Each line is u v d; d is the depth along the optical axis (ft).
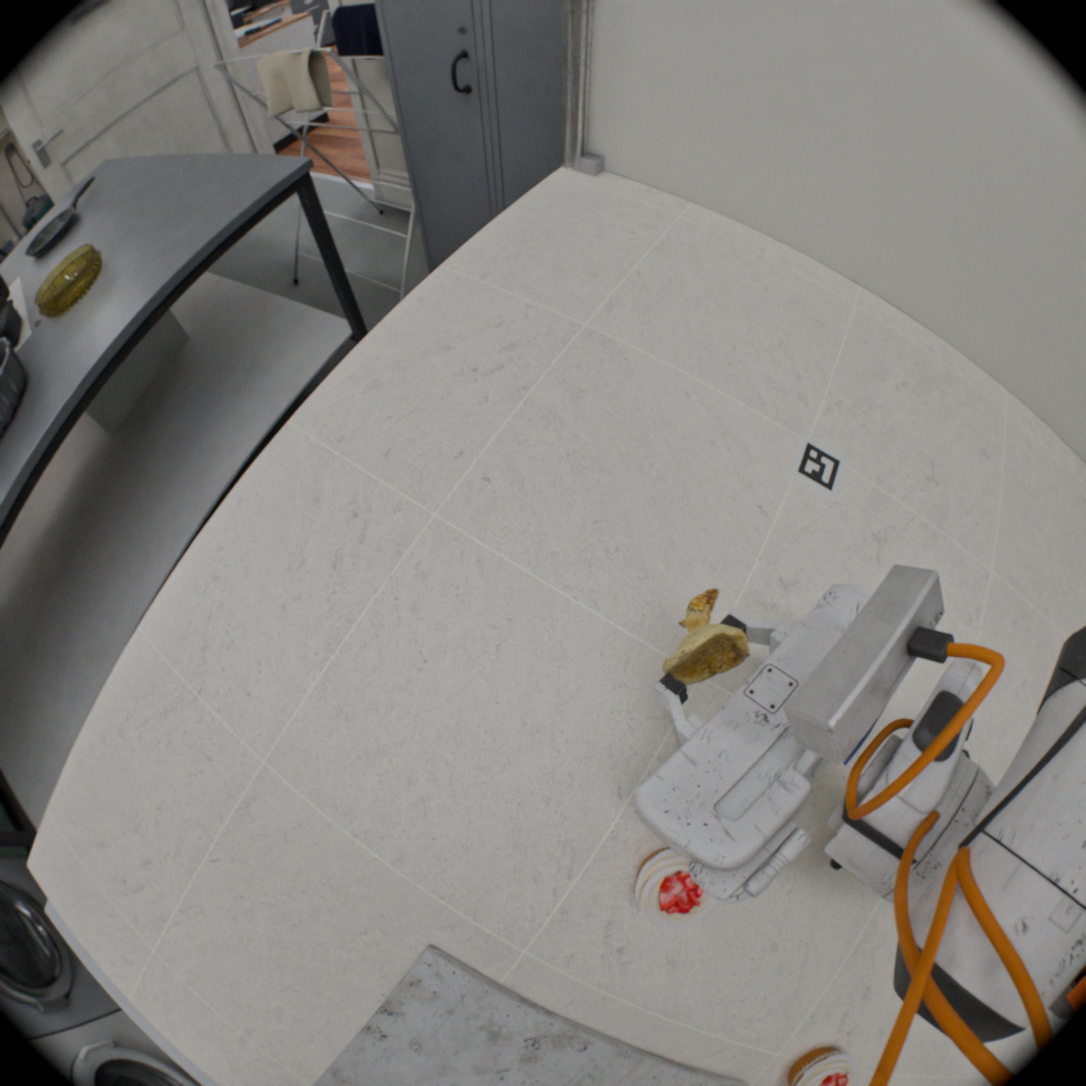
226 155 3.039
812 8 0.998
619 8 1.389
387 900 1.187
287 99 3.091
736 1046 0.985
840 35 1.039
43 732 3.188
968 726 0.601
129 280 2.489
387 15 2.318
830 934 1.102
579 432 1.672
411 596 1.490
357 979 1.092
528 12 2.021
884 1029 0.932
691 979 1.087
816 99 1.352
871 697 0.556
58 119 3.173
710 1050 0.988
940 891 0.419
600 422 1.685
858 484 1.601
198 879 1.173
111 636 3.532
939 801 0.597
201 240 2.555
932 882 0.459
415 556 1.533
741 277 1.950
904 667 0.584
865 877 0.666
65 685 3.360
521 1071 0.948
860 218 1.694
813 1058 0.894
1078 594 1.425
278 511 1.594
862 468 1.623
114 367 2.410
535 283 1.924
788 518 1.559
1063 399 1.555
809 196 1.764
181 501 3.963
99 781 1.259
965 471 1.623
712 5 1.201
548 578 1.504
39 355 2.333
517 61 2.396
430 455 1.651
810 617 1.016
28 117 2.655
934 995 0.266
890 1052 0.221
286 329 4.615
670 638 1.437
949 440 1.672
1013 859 0.341
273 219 6.546
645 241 2.025
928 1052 0.842
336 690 1.395
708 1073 0.940
